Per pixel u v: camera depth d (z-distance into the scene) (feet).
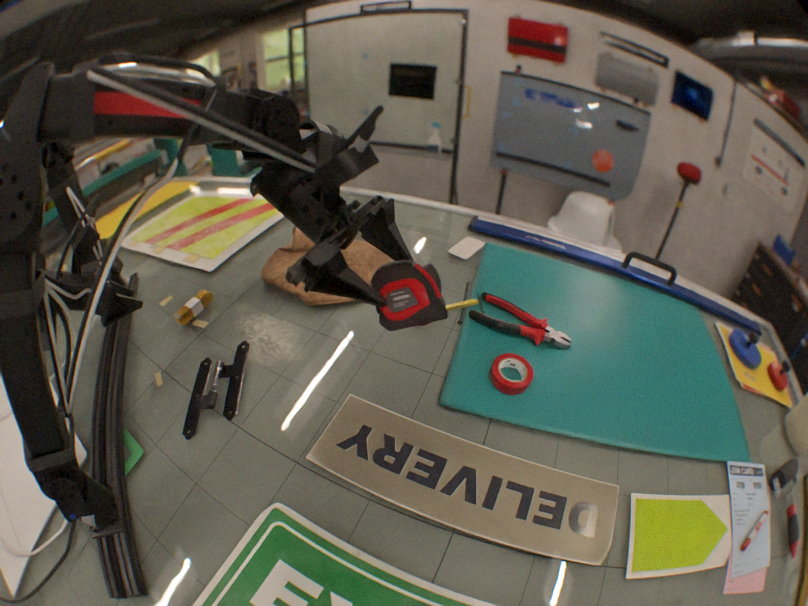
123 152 13.674
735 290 5.528
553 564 0.816
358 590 0.742
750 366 1.317
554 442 1.202
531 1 4.503
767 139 3.042
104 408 1.113
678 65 3.709
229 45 18.580
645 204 6.563
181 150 0.585
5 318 0.303
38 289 0.417
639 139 4.751
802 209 3.068
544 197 7.924
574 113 5.151
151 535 0.783
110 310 1.101
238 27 16.259
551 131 5.632
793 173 2.821
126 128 0.460
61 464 0.486
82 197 1.112
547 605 0.698
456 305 1.163
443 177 8.845
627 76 4.650
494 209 8.828
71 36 4.496
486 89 6.660
